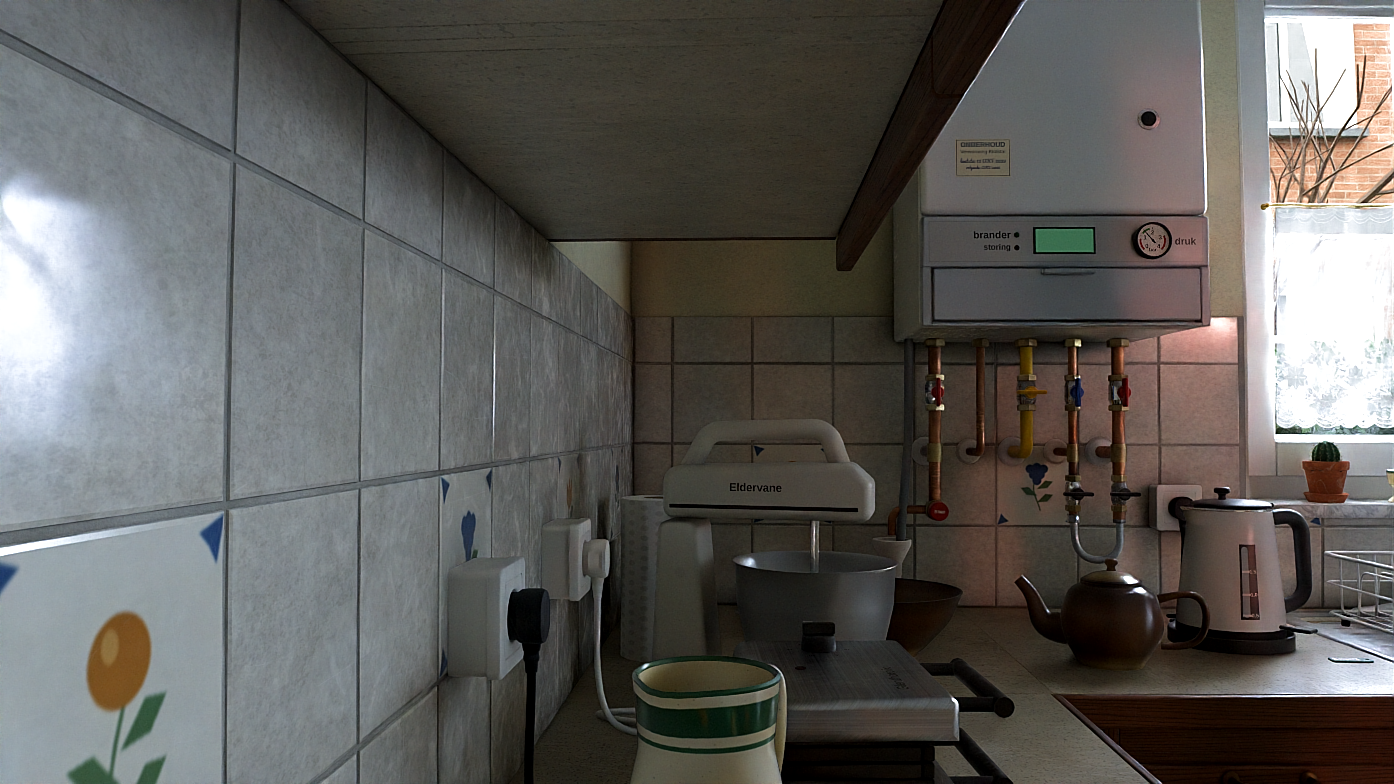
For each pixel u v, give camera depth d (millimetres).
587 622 1389
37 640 311
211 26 413
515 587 789
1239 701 1247
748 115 667
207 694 412
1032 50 1566
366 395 589
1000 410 1881
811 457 1899
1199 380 1860
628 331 1853
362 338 585
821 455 1898
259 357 458
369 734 592
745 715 603
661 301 1931
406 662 656
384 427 618
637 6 492
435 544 718
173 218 388
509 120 679
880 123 683
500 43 540
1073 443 1766
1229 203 1872
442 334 736
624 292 1830
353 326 569
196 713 403
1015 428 1878
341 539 552
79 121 331
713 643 1251
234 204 437
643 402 1922
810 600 1133
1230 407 1855
